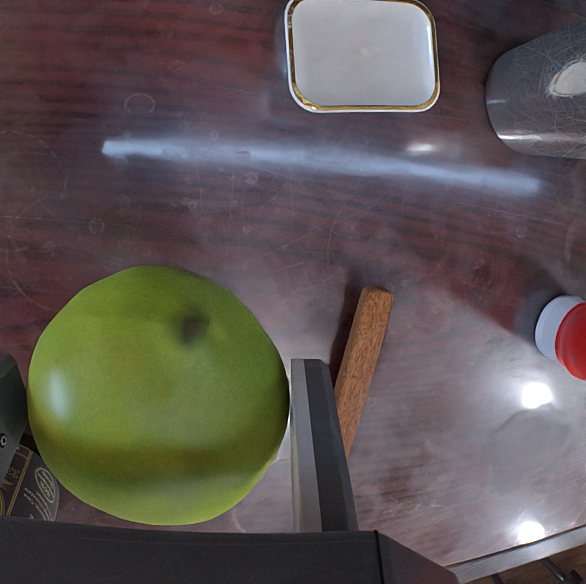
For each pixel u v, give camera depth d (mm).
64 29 198
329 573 51
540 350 306
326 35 224
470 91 255
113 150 218
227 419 101
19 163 207
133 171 222
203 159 229
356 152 247
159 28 209
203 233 238
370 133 247
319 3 216
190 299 109
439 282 278
